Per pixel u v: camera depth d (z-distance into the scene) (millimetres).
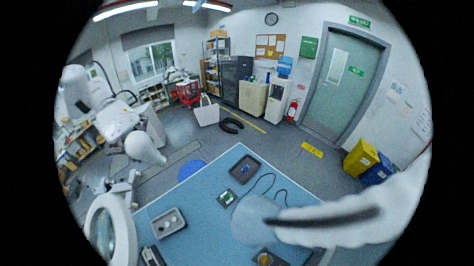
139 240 136
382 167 568
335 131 1564
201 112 1782
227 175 471
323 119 1682
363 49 552
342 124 1400
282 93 1739
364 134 1001
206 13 1927
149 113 1175
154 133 1306
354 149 1089
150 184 955
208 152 1495
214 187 418
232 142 1677
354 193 825
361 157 865
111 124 105
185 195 369
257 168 488
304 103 1720
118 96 1486
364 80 783
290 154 1505
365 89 829
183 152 1453
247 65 1961
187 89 3286
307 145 1650
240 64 1819
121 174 897
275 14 1057
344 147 1392
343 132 1419
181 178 688
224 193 376
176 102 2920
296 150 1566
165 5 935
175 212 295
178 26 1737
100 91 83
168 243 183
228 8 1299
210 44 2156
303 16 821
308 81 1464
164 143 1537
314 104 1702
